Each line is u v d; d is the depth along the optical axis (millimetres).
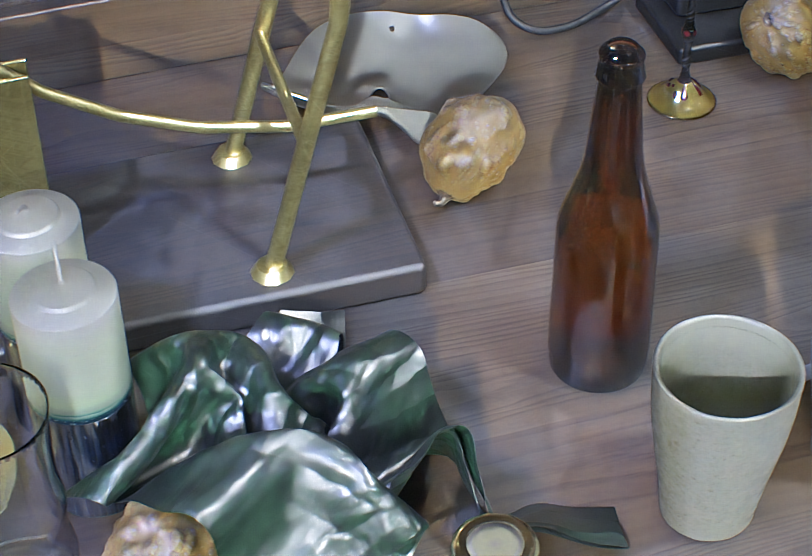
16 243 904
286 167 1150
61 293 866
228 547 860
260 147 1167
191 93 1258
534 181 1176
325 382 948
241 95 1124
